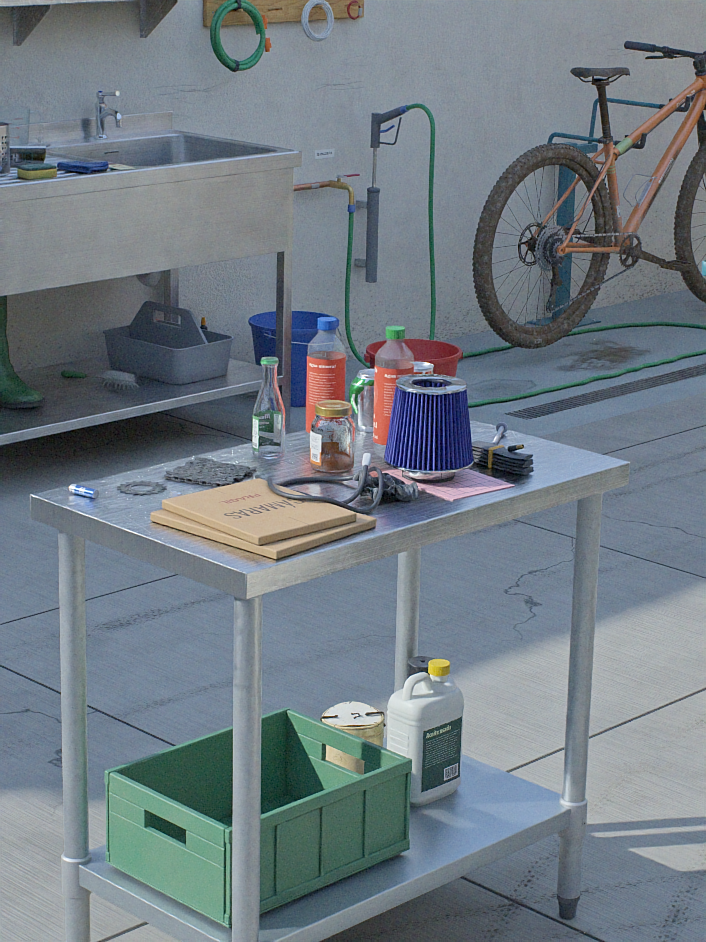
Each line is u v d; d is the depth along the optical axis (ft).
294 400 23.730
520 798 12.579
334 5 24.446
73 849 11.638
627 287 29.474
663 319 28.505
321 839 11.329
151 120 22.964
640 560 19.041
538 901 12.914
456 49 26.104
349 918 11.275
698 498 20.865
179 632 17.095
